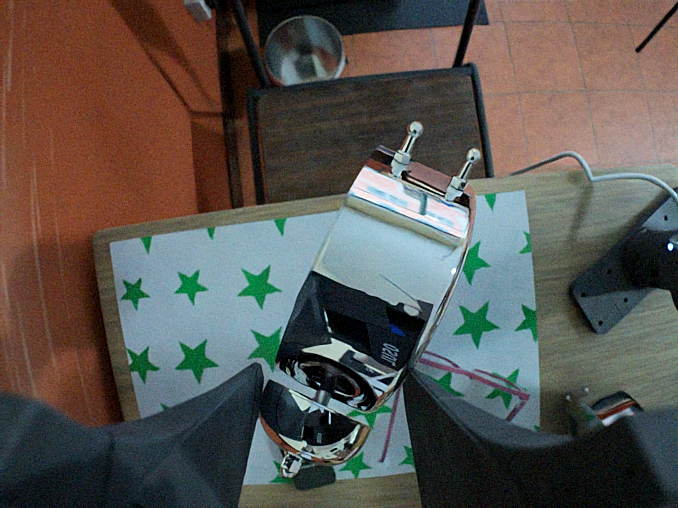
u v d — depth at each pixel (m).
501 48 1.099
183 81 0.770
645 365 0.386
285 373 0.151
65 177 0.395
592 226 0.381
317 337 0.128
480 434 0.075
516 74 1.101
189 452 0.074
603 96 1.096
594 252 0.382
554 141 1.108
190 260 0.392
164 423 0.076
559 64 1.096
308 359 0.134
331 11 1.102
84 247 0.422
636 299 0.373
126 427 0.069
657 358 0.386
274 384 0.137
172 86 0.713
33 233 0.338
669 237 0.314
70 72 0.403
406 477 0.398
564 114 1.103
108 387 0.429
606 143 1.103
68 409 0.352
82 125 0.429
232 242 0.390
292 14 1.105
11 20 0.302
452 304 0.388
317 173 0.674
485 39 1.099
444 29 1.100
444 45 1.103
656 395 0.388
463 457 0.081
